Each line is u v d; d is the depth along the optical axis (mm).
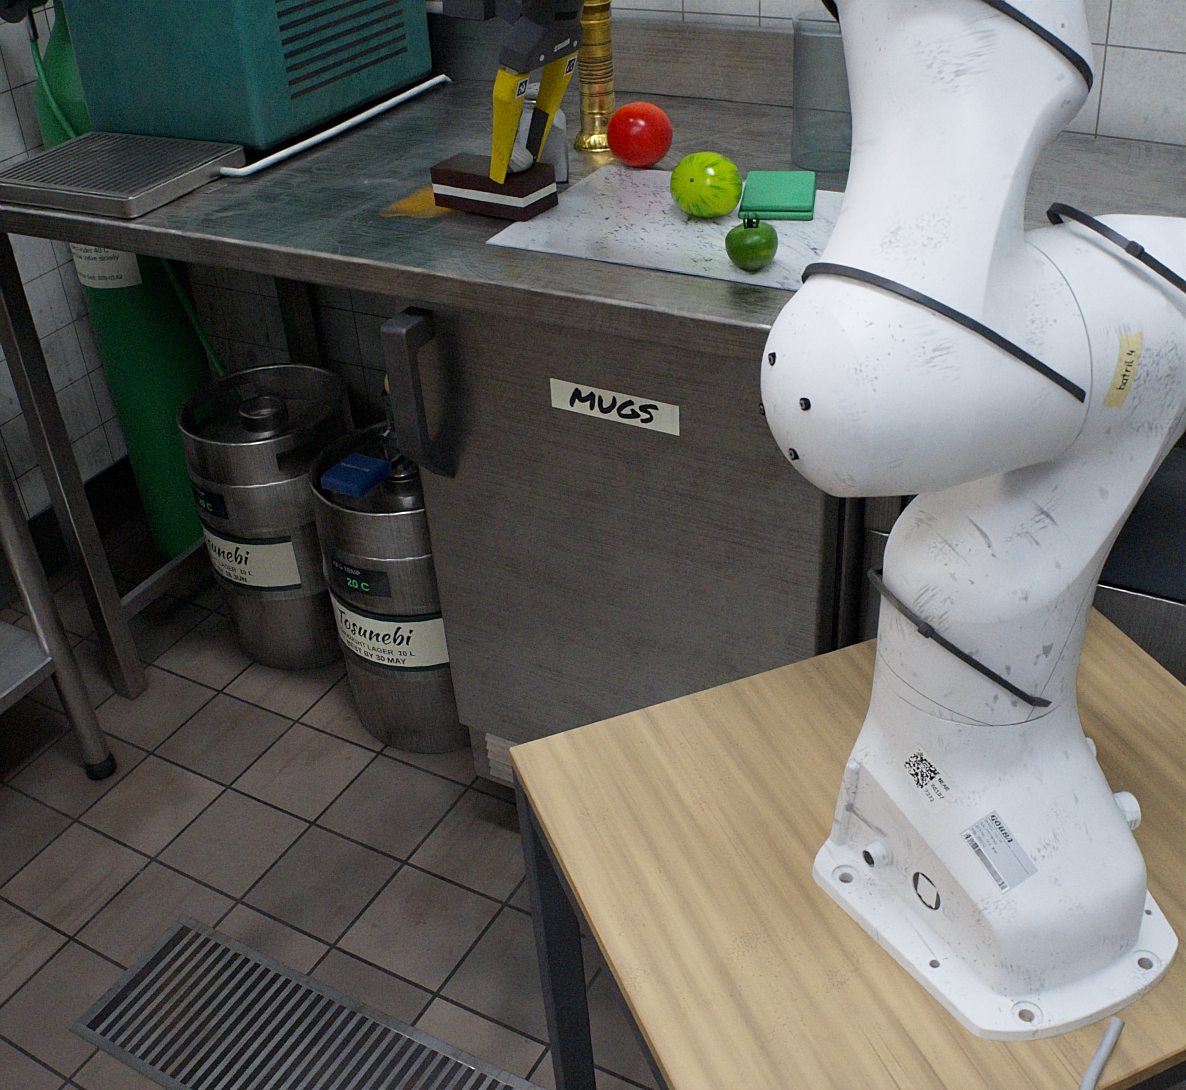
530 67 1139
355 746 1823
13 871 1653
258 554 1851
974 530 652
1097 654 928
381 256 1209
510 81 1142
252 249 1271
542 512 1292
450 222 1272
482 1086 1358
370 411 2197
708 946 740
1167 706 877
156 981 1496
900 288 546
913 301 546
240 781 1776
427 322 1220
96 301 1965
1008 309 550
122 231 1354
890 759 722
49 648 1662
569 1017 1027
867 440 551
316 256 1233
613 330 1106
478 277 1152
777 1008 701
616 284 1117
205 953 1528
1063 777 690
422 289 1188
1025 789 684
